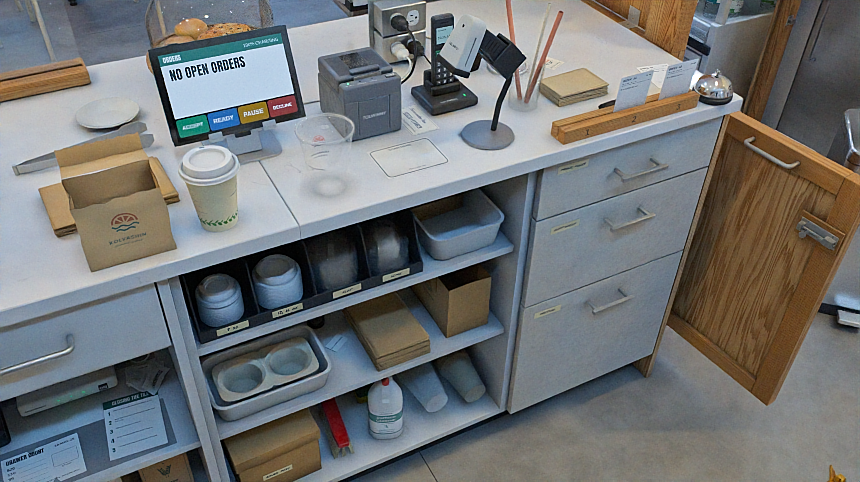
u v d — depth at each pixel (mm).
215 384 1609
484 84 1665
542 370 1939
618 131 1525
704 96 1613
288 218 1287
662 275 1944
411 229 1568
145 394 1608
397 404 1833
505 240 1672
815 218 1699
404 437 1914
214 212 1225
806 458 2029
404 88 1644
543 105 1599
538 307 1770
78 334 1218
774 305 1901
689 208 1825
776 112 2852
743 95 3194
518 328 1804
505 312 1796
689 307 2158
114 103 1546
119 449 1503
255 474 1724
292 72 1423
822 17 2531
